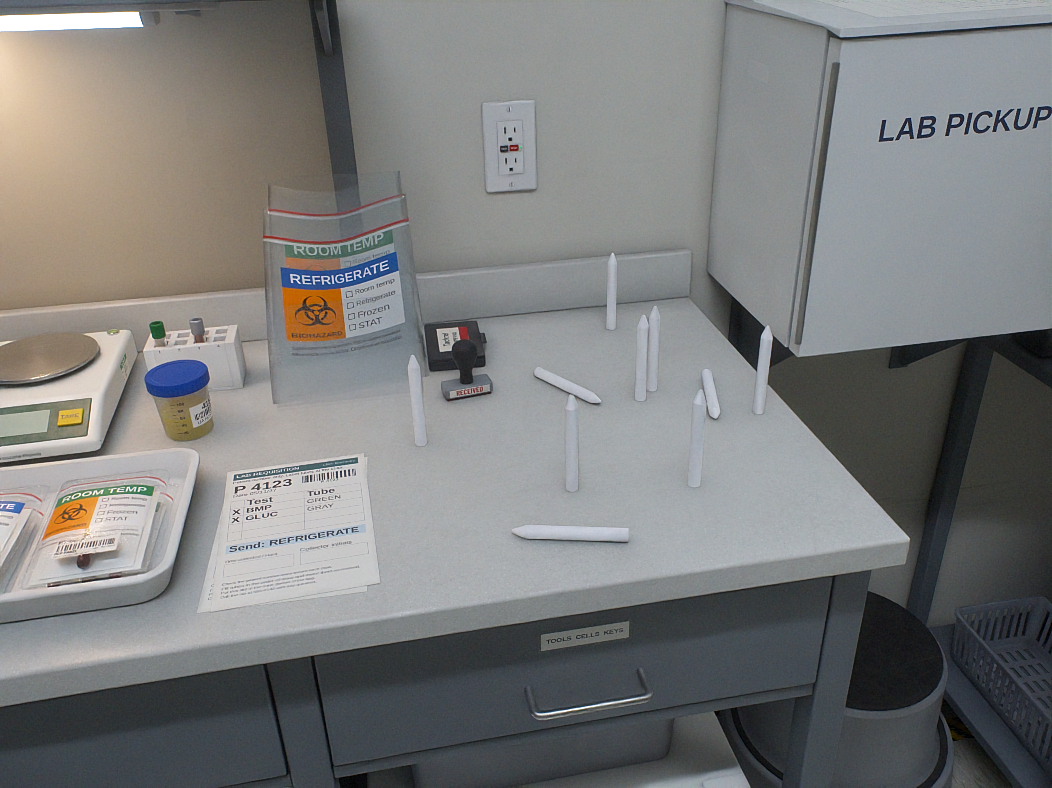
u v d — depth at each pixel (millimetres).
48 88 1055
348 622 741
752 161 1127
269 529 851
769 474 911
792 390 1458
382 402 1063
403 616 748
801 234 1025
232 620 746
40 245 1134
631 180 1239
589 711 832
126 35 1044
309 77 1100
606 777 1073
